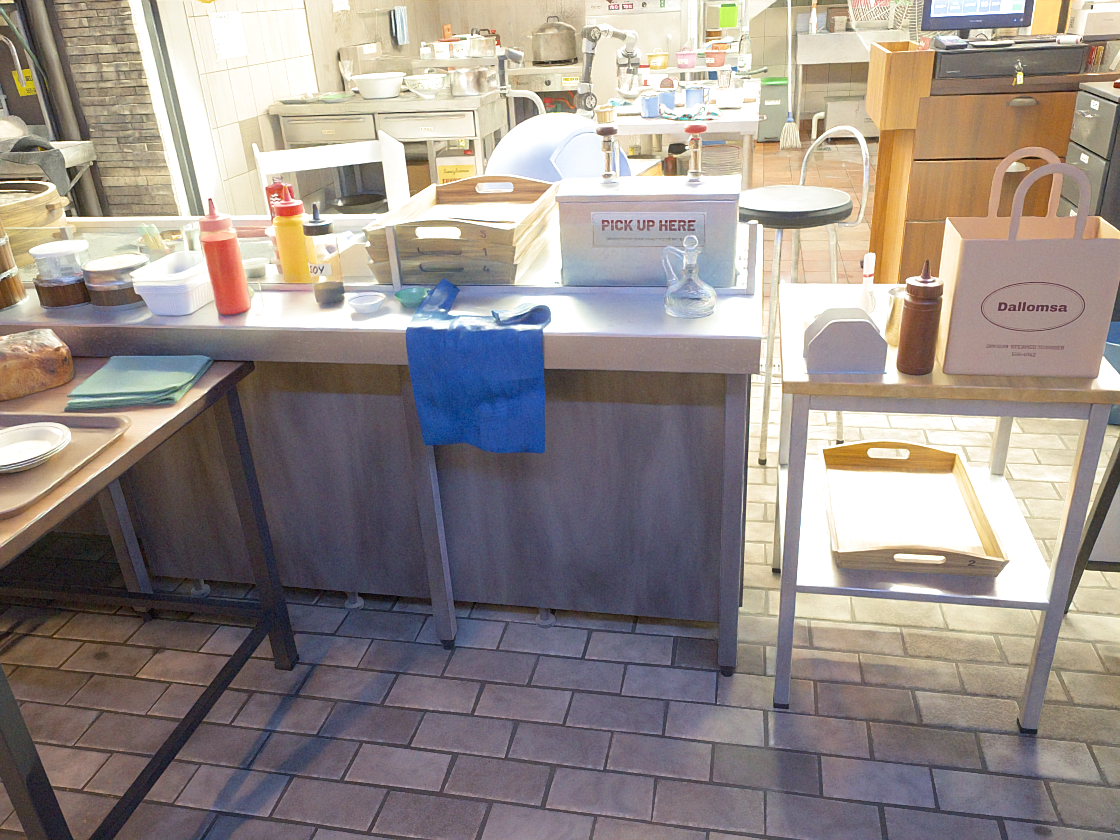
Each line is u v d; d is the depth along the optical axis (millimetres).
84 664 2160
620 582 2015
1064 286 1444
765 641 2096
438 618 2081
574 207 1731
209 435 2069
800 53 7836
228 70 4557
